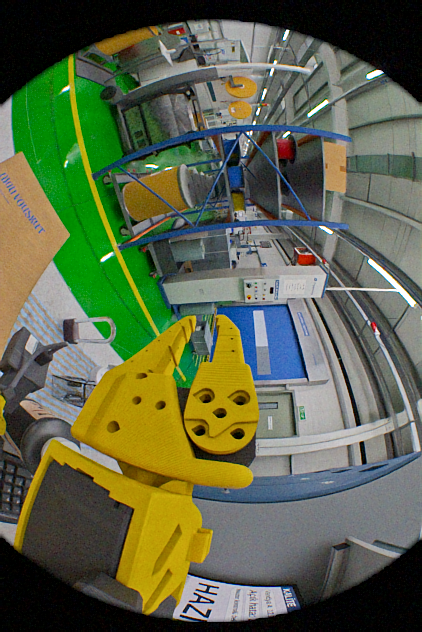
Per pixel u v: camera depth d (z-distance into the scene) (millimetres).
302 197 1259
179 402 51
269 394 3583
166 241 1609
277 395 3571
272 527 224
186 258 1777
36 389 90
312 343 4074
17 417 97
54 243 202
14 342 78
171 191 1061
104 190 1038
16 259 133
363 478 243
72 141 523
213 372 55
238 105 1392
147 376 57
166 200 1127
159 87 546
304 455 2437
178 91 594
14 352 73
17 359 75
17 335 84
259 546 181
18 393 73
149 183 1033
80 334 276
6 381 64
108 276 1251
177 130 948
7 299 125
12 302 134
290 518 233
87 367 282
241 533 226
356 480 253
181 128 936
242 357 77
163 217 1904
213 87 916
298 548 143
